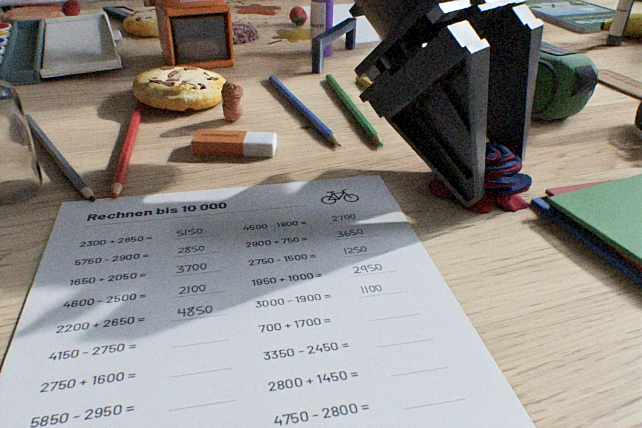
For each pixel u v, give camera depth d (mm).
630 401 225
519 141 375
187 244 310
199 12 542
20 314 261
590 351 248
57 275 285
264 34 697
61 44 615
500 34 356
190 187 366
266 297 273
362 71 331
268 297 273
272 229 324
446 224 334
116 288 277
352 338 250
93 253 301
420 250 308
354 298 273
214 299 271
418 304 270
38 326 253
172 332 251
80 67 535
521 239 321
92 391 223
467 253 309
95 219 330
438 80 302
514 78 361
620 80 559
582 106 463
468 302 274
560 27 755
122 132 439
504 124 377
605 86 552
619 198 340
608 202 336
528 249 313
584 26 735
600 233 308
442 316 263
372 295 275
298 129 449
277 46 653
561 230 330
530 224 335
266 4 846
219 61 576
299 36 690
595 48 669
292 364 237
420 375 233
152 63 590
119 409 216
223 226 325
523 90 360
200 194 356
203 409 216
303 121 464
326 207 346
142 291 275
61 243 308
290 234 320
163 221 329
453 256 306
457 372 234
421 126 336
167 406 217
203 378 229
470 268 297
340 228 326
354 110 471
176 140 428
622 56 642
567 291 283
